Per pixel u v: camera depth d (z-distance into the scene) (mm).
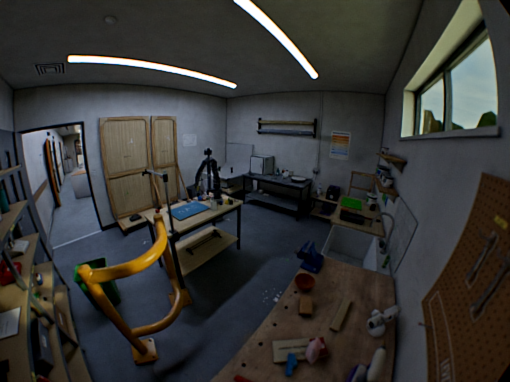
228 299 1673
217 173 2168
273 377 404
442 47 363
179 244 2250
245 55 1835
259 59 1945
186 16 961
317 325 614
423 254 548
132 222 2809
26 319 293
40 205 2015
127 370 735
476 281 153
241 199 4560
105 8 578
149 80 2509
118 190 2785
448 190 439
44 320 525
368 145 2824
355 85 2347
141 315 1309
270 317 681
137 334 847
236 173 4410
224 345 1151
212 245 2288
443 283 301
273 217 3616
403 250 811
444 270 323
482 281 131
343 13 771
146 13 806
